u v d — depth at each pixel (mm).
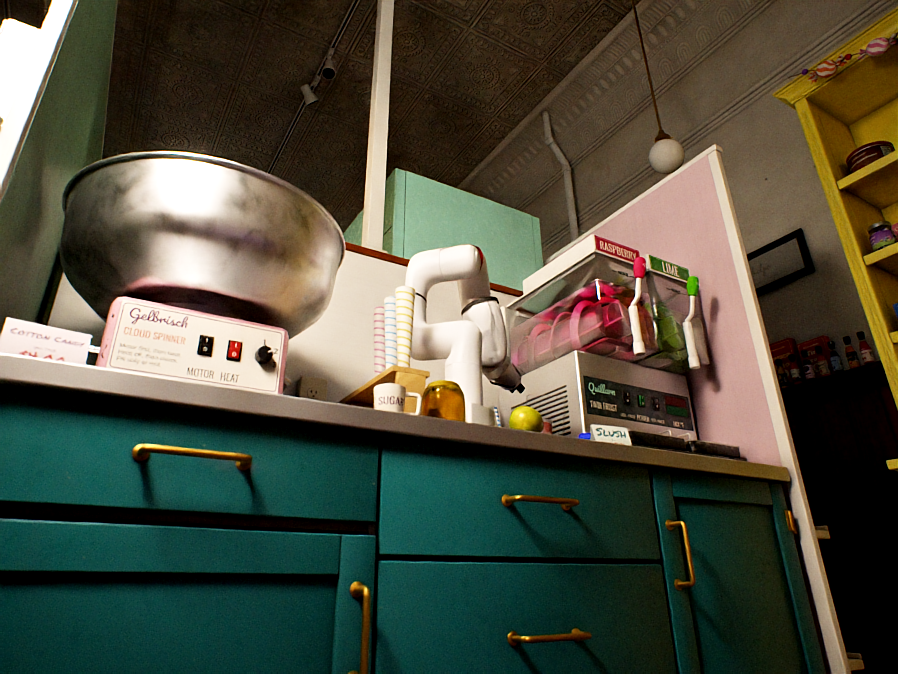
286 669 758
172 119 4662
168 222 975
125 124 4704
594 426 1273
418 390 1140
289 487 841
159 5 3747
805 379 2744
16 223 907
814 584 1346
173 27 3896
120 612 693
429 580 894
